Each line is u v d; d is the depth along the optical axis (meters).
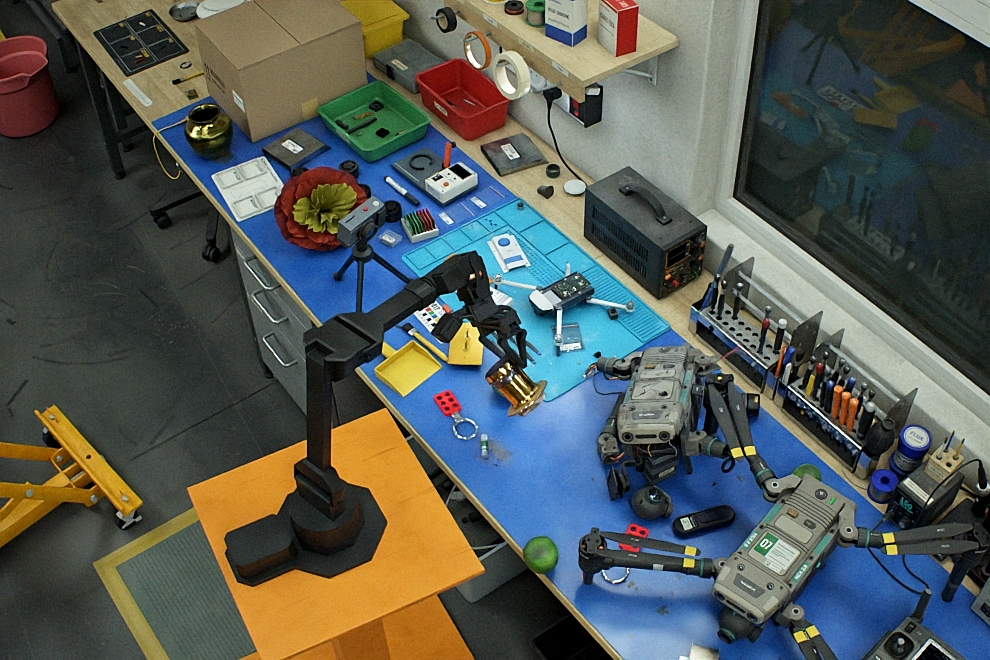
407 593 2.008
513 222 2.735
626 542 1.966
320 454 1.938
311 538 2.022
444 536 2.091
